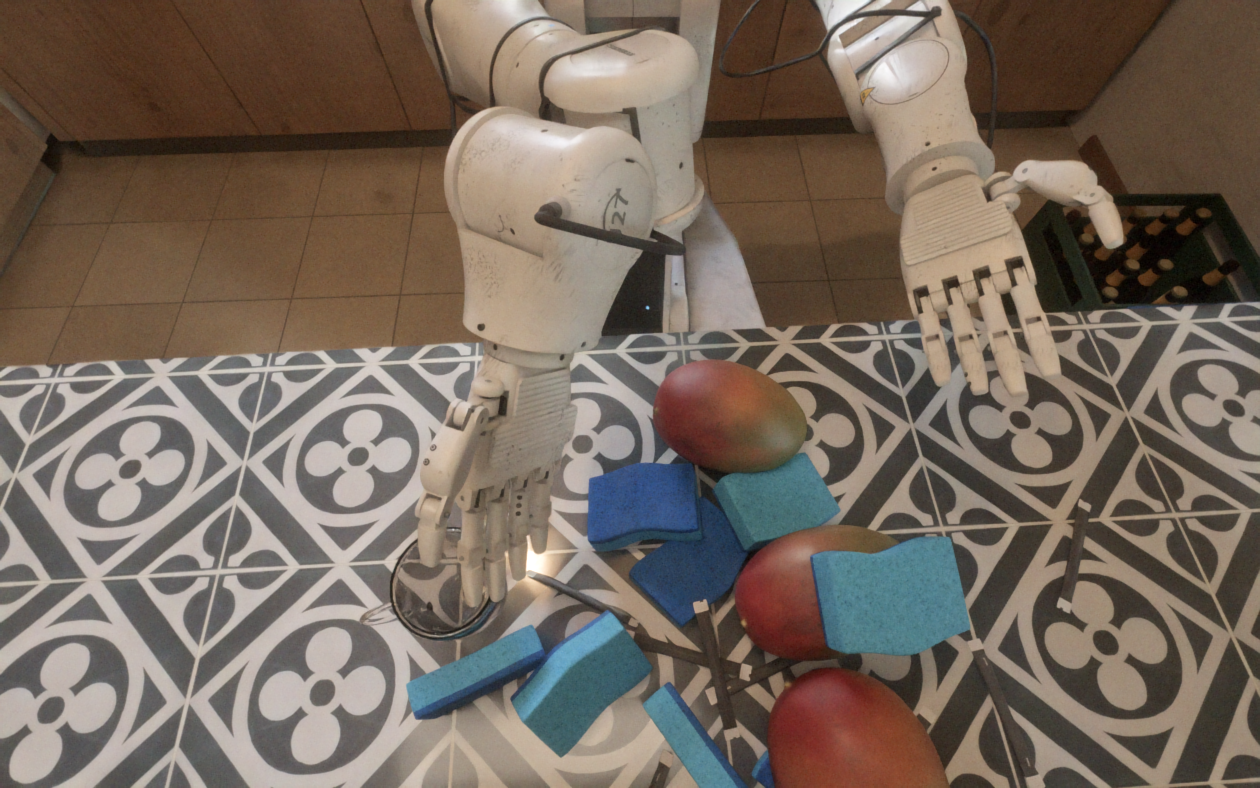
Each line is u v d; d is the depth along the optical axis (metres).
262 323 1.568
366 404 0.606
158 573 0.533
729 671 0.487
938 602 0.401
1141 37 1.620
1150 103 1.600
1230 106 1.395
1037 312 0.384
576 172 0.260
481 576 0.382
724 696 0.476
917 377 0.617
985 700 0.485
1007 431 0.590
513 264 0.294
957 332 0.410
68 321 1.573
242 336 1.550
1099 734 0.474
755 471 0.521
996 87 0.529
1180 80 1.514
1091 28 1.541
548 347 0.309
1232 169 1.396
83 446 0.587
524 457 0.359
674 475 0.523
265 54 1.517
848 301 1.591
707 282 1.154
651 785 0.456
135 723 0.480
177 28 1.449
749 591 0.451
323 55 1.525
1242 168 1.374
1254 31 1.337
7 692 0.491
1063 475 0.570
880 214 1.726
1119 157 1.704
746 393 0.499
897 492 0.563
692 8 0.647
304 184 1.788
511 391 0.330
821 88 1.668
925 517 0.552
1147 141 1.614
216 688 0.491
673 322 1.012
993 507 0.556
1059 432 0.589
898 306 1.583
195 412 0.603
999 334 0.397
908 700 0.485
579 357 0.630
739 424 0.491
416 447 0.585
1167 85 1.550
